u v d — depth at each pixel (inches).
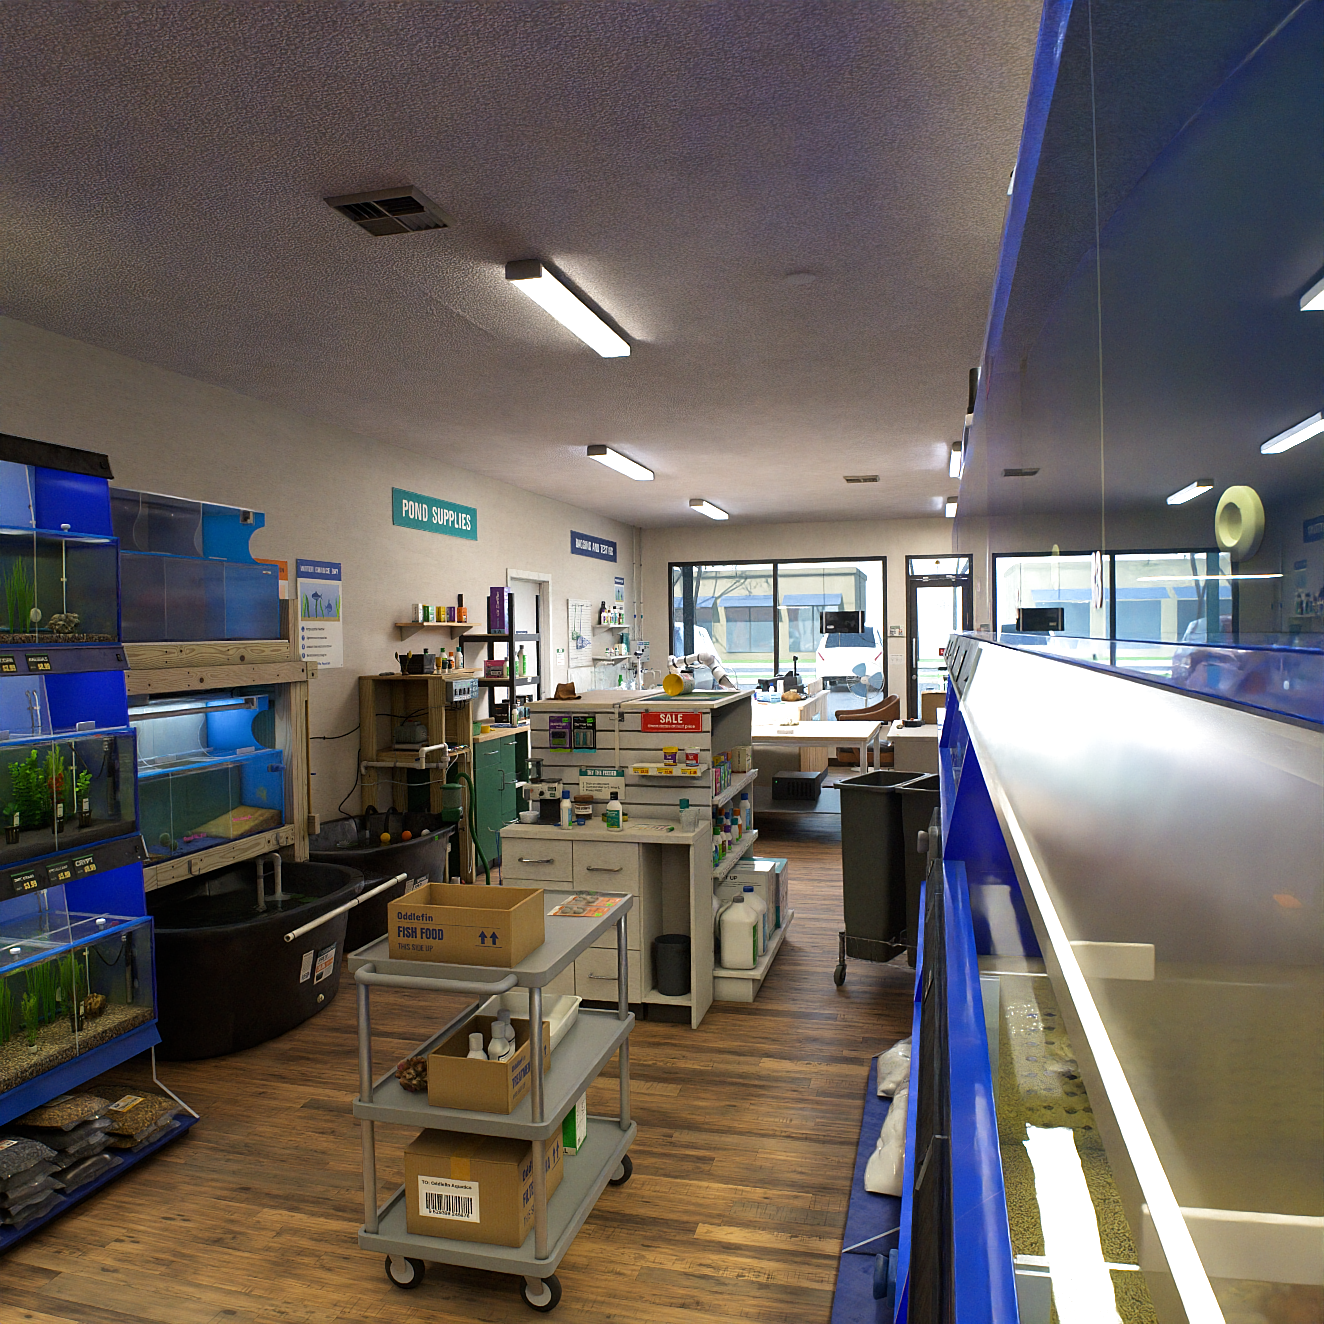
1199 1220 16.95
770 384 207.77
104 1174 113.95
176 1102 125.77
